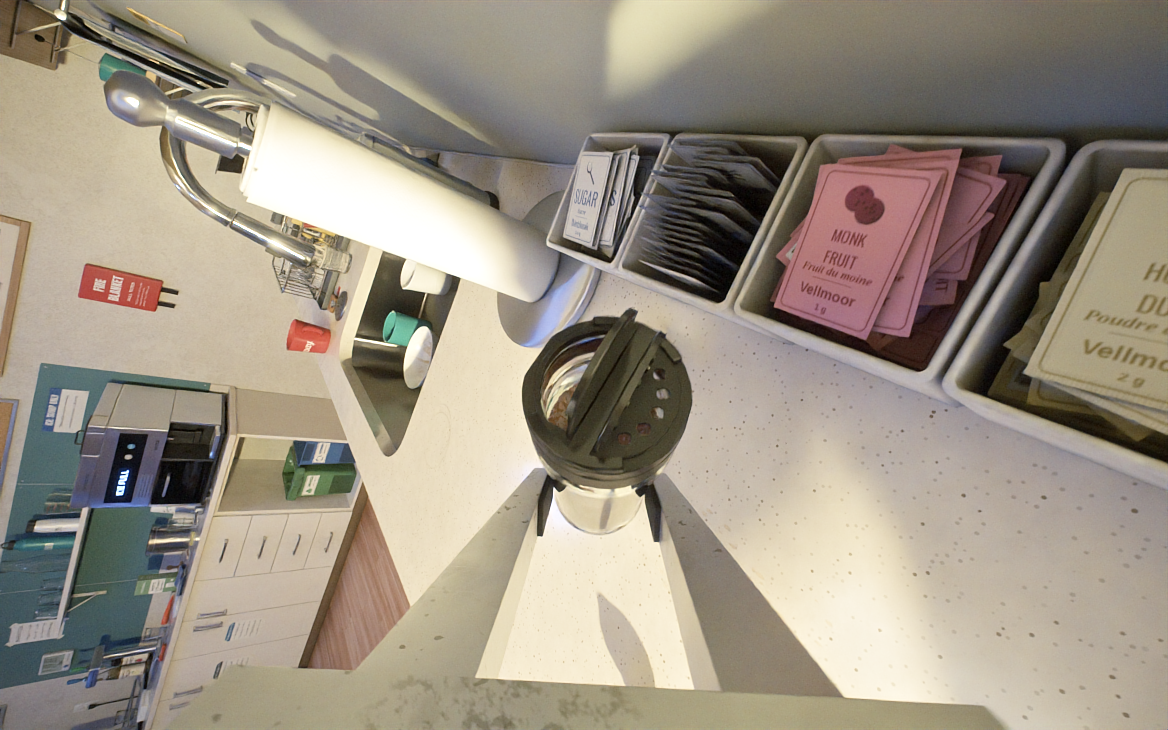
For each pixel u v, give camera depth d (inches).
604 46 9.65
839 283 7.51
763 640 3.35
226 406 107.80
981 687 8.48
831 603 10.48
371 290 45.46
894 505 9.96
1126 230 5.24
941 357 6.62
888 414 10.36
